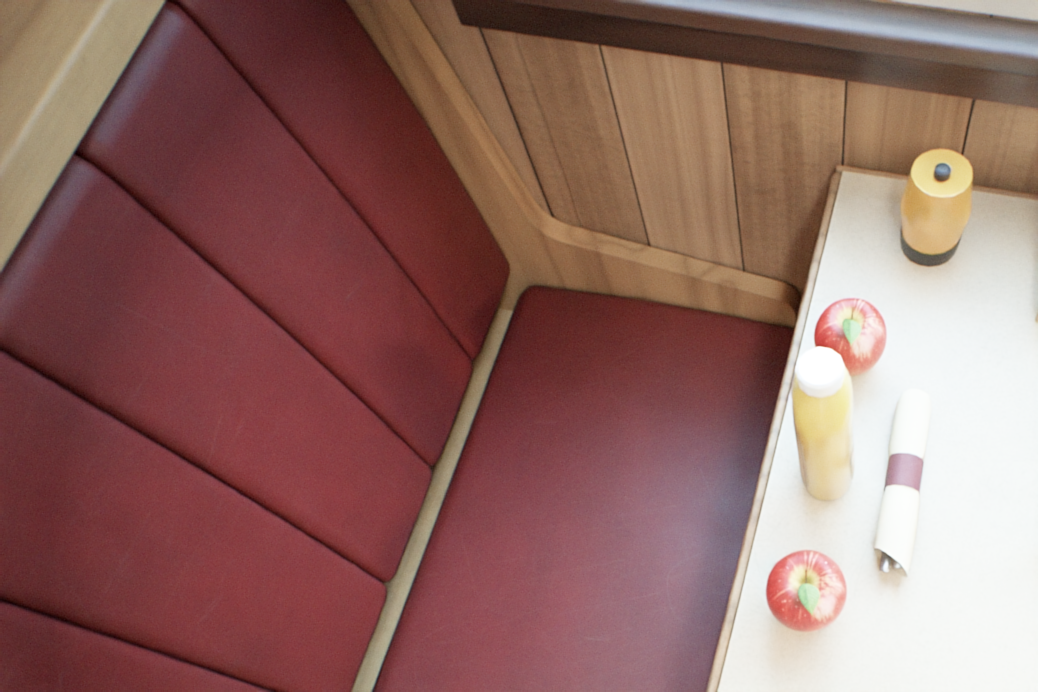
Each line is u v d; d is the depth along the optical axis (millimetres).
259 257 873
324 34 913
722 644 843
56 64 667
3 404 673
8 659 699
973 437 915
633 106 1048
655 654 1152
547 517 1216
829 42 862
